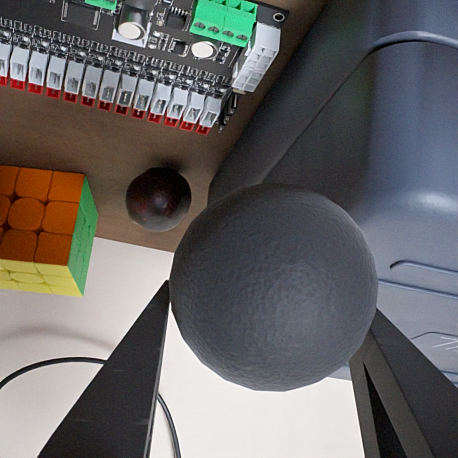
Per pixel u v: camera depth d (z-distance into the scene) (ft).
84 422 0.403
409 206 0.525
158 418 1.564
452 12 0.590
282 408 1.666
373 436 0.500
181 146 1.096
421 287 0.679
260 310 0.410
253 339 0.416
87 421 0.404
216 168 1.155
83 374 1.544
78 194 1.199
